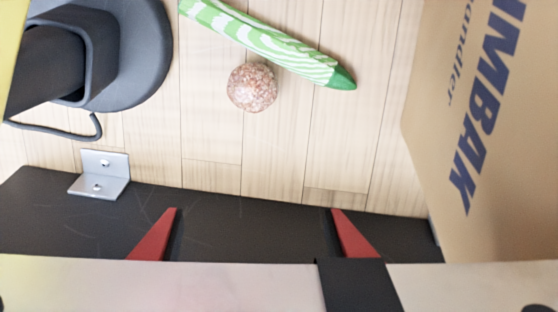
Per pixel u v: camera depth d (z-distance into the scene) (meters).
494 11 0.151
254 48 0.272
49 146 0.360
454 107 0.186
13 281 0.077
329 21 0.269
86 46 0.244
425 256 0.271
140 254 0.121
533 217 0.113
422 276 0.072
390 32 0.263
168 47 0.288
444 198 0.186
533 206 0.113
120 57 0.290
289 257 0.274
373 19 0.262
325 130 0.298
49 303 0.071
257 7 0.276
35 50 0.212
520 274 0.070
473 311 0.064
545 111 0.112
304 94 0.291
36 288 0.075
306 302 0.069
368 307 0.065
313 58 0.265
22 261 0.082
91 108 0.315
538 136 0.115
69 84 0.243
